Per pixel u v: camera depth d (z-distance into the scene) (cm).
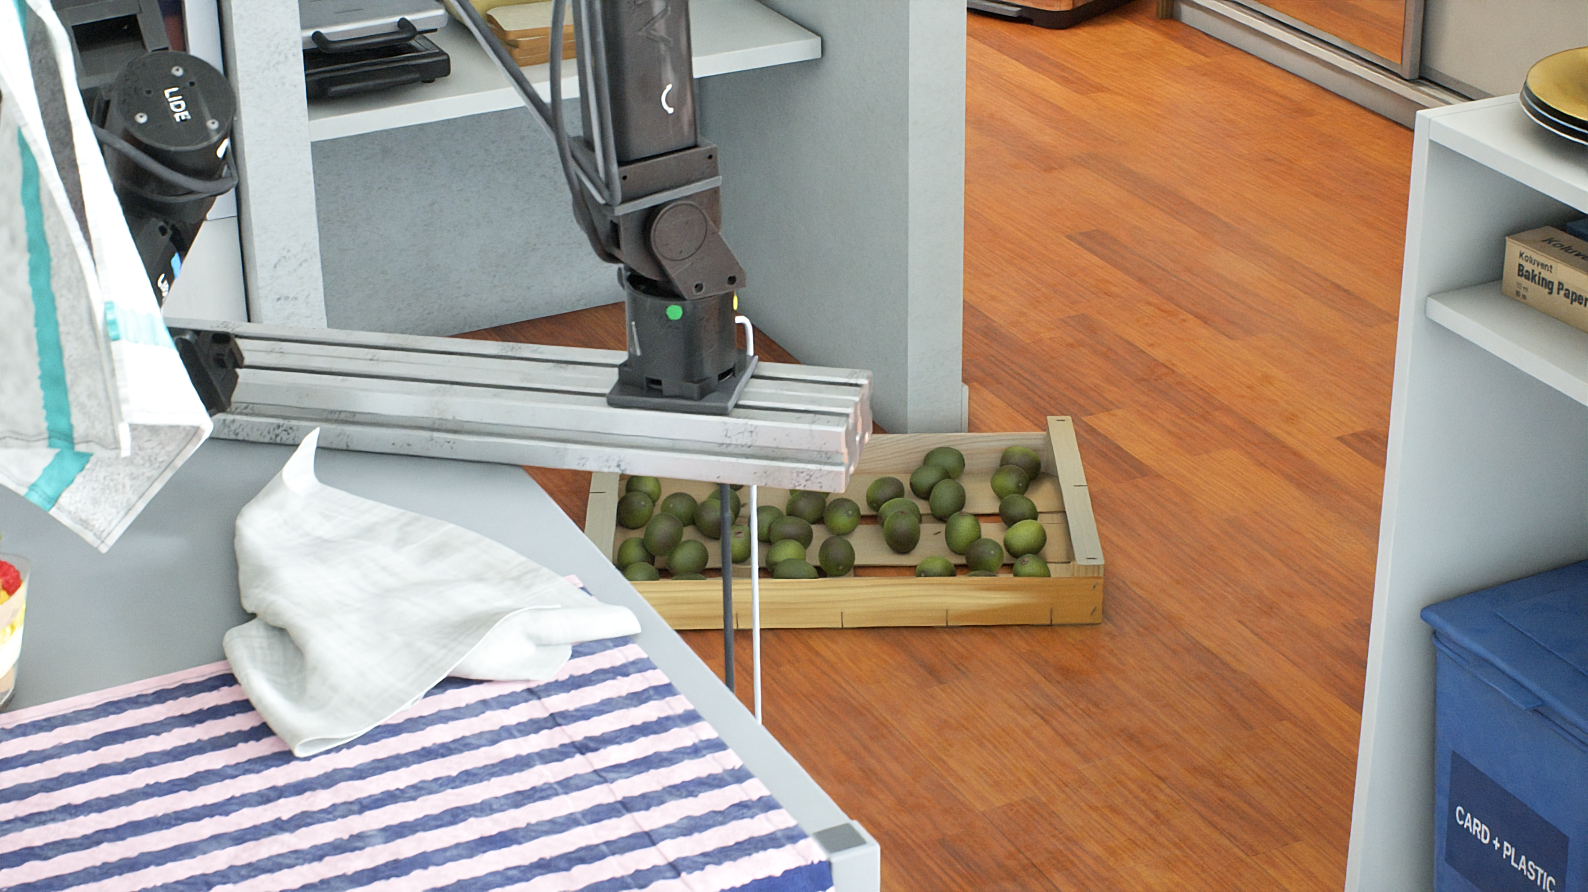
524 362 155.6
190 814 120.5
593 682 130.7
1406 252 218.2
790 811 120.7
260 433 155.3
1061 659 306.5
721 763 124.0
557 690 130.0
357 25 329.2
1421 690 237.3
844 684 302.2
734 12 363.9
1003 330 391.3
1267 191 442.2
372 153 375.7
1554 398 230.5
